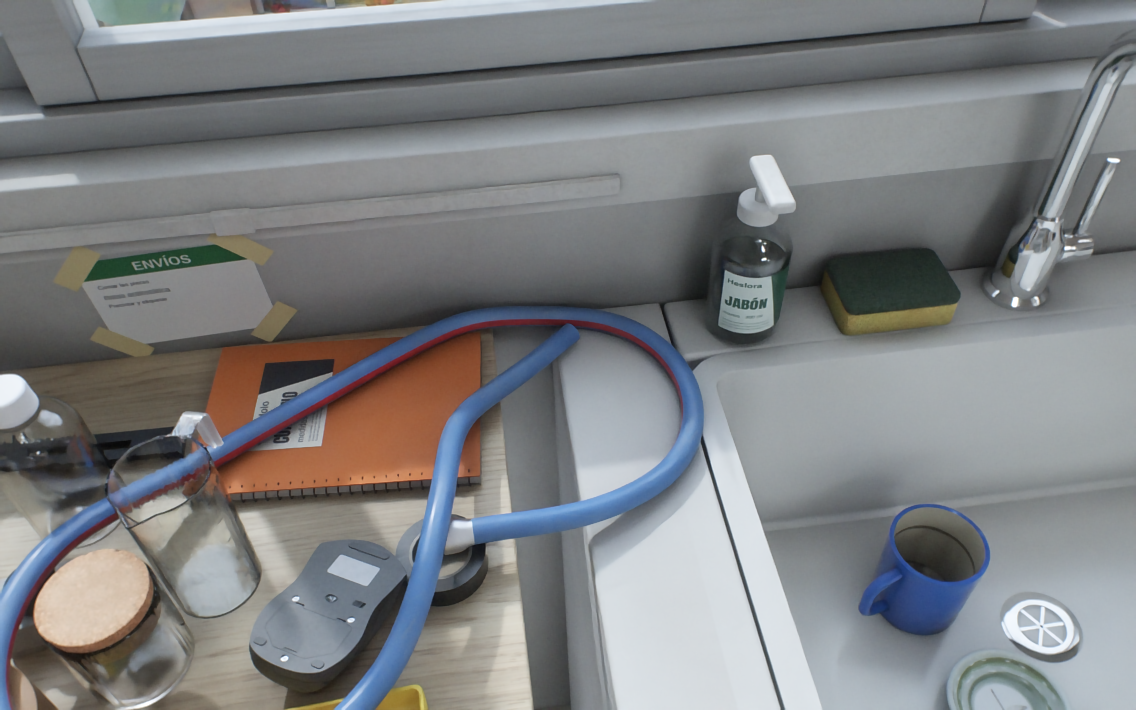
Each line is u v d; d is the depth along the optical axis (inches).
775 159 28.69
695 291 32.23
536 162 27.56
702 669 23.04
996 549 35.02
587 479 27.02
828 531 35.68
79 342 30.16
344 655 21.85
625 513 26.19
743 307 29.21
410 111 27.58
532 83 27.47
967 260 32.98
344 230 28.39
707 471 27.16
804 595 33.86
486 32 26.58
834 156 28.92
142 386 29.90
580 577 30.99
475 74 27.47
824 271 31.78
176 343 30.74
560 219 29.19
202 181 26.54
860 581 34.21
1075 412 33.68
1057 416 33.70
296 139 27.42
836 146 28.66
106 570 21.55
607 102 28.26
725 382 30.08
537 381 34.45
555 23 26.67
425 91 27.19
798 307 31.79
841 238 31.40
